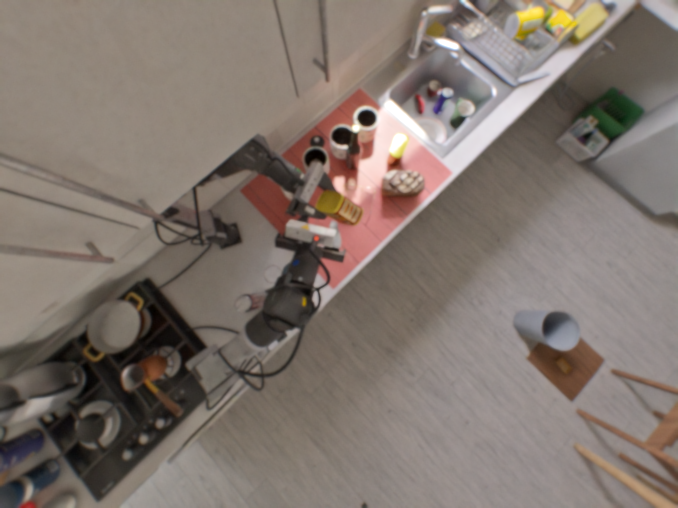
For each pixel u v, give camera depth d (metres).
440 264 1.833
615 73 1.829
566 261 1.843
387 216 0.957
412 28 1.056
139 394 0.820
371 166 0.990
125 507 1.565
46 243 0.289
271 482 1.594
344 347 1.732
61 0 0.171
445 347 1.737
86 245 0.326
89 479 0.798
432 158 0.998
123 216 0.338
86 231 0.315
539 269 1.832
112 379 0.847
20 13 0.163
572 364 1.708
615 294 1.806
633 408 1.681
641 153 1.595
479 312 1.778
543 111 2.048
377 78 1.054
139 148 0.286
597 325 1.769
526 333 1.643
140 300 0.816
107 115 0.240
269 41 0.304
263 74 0.332
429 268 1.827
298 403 1.671
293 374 1.701
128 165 0.291
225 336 0.881
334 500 1.580
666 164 1.543
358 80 1.050
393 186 0.885
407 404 1.675
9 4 0.158
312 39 0.348
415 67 1.065
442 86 1.222
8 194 0.230
